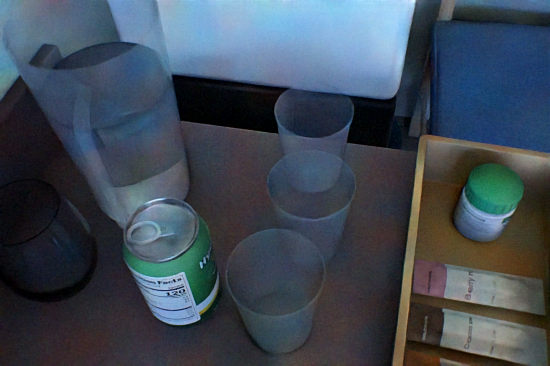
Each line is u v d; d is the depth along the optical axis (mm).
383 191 544
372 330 455
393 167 562
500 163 504
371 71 611
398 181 551
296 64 626
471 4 1486
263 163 572
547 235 498
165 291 394
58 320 470
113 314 472
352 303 470
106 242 518
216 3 583
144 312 472
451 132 1160
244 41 615
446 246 499
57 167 578
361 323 459
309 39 594
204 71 665
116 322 467
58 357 450
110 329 463
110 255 509
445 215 520
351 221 523
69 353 451
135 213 397
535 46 1317
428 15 1540
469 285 457
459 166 520
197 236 386
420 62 1672
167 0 593
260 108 695
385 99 646
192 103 715
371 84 626
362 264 494
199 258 387
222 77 667
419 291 465
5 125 500
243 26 599
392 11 546
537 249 494
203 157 580
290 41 602
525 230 507
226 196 546
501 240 501
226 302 475
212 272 420
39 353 452
